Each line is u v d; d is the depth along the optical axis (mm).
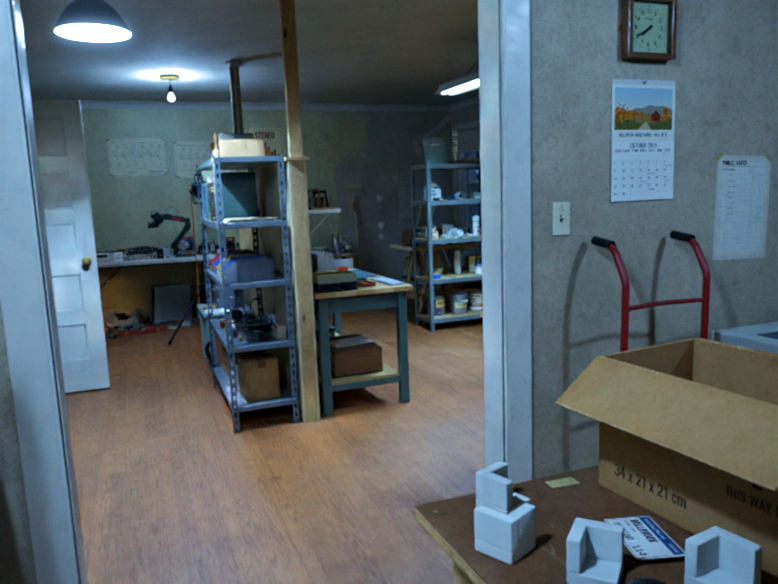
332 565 2368
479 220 6683
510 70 2083
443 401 4162
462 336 5988
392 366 5049
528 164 2150
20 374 1688
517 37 2077
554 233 2237
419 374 4799
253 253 4211
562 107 2191
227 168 4250
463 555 848
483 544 848
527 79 2109
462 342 5752
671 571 795
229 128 7639
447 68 5980
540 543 869
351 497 2893
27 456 1718
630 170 2318
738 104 2467
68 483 1780
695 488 866
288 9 3525
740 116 2478
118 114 7198
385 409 4052
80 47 4633
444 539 897
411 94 7485
